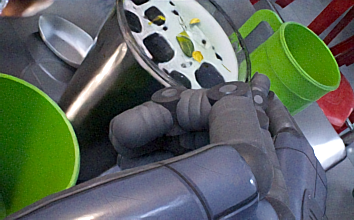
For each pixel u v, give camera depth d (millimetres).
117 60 265
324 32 2726
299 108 489
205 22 316
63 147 262
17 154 293
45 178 275
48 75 400
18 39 401
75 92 308
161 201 101
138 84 263
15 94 262
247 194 108
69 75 413
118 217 97
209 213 104
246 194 108
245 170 109
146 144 166
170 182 104
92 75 288
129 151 165
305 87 462
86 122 305
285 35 513
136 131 150
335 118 1299
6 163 302
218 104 142
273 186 133
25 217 97
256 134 124
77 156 250
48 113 264
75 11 461
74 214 96
